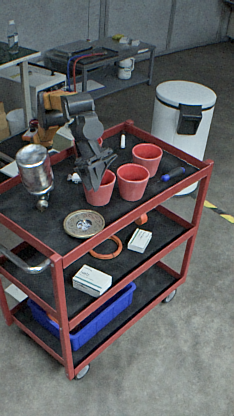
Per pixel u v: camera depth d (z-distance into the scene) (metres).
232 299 2.285
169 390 2.012
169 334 2.145
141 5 3.036
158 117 2.151
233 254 2.437
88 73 3.260
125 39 2.975
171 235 1.763
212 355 2.118
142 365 2.054
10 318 1.868
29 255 1.644
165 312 2.201
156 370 2.050
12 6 2.239
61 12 2.575
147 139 1.548
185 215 2.546
